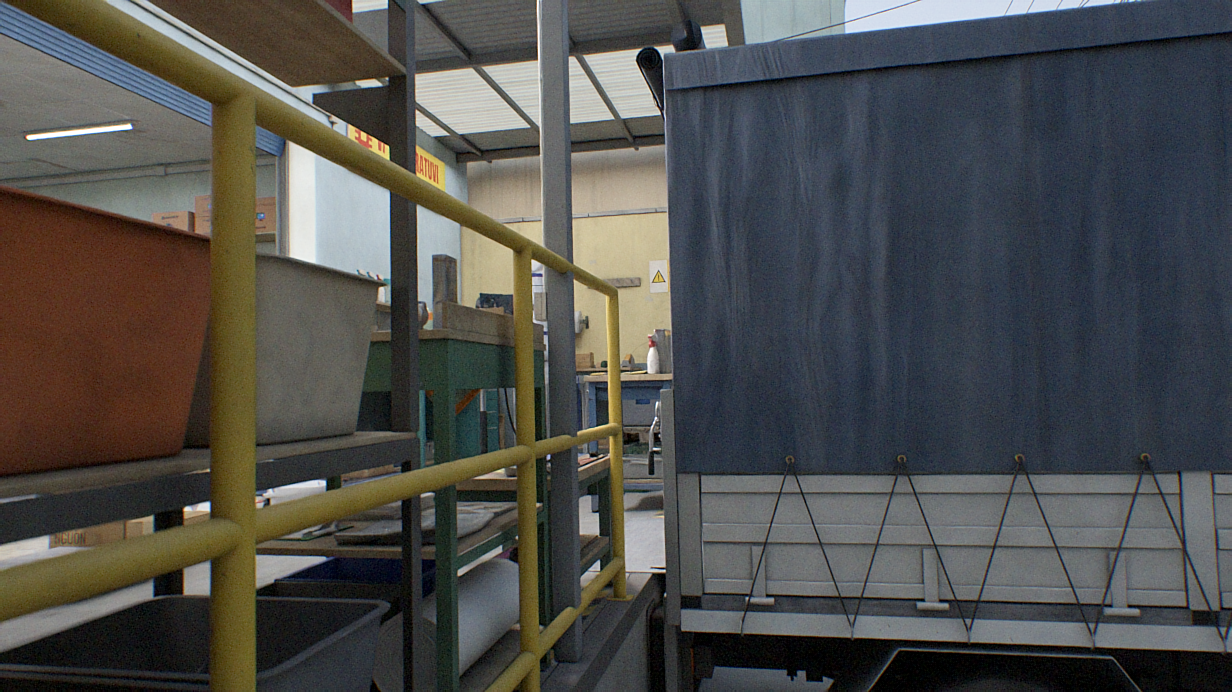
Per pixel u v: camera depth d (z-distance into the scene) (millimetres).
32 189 9009
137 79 4283
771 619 2582
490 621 1689
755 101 2660
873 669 2587
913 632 2491
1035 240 2462
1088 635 2389
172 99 4540
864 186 2558
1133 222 2403
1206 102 2374
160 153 8273
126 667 1319
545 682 1881
